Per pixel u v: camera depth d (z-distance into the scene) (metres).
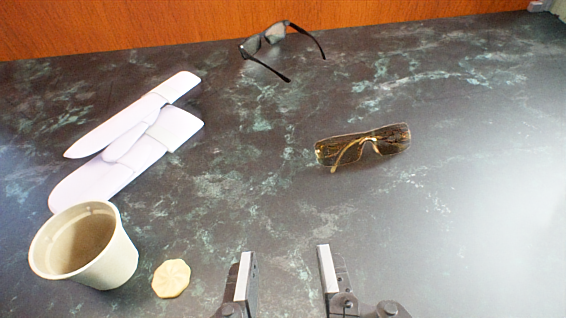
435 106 0.539
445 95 0.555
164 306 0.359
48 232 0.350
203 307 0.354
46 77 0.741
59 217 0.358
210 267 0.385
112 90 0.674
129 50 0.791
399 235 0.389
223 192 0.460
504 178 0.429
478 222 0.390
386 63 0.640
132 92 0.662
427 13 0.735
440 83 0.579
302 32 0.697
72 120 0.616
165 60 0.738
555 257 0.353
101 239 0.402
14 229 0.453
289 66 0.668
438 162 0.458
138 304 0.363
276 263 0.380
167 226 0.431
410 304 0.335
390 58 0.650
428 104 0.544
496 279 0.343
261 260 0.385
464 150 0.468
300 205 0.432
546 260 0.351
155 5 0.717
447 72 0.599
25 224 0.457
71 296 0.378
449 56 0.634
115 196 0.476
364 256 0.375
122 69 0.730
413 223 0.397
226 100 0.610
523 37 0.653
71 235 0.372
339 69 0.642
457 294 0.337
